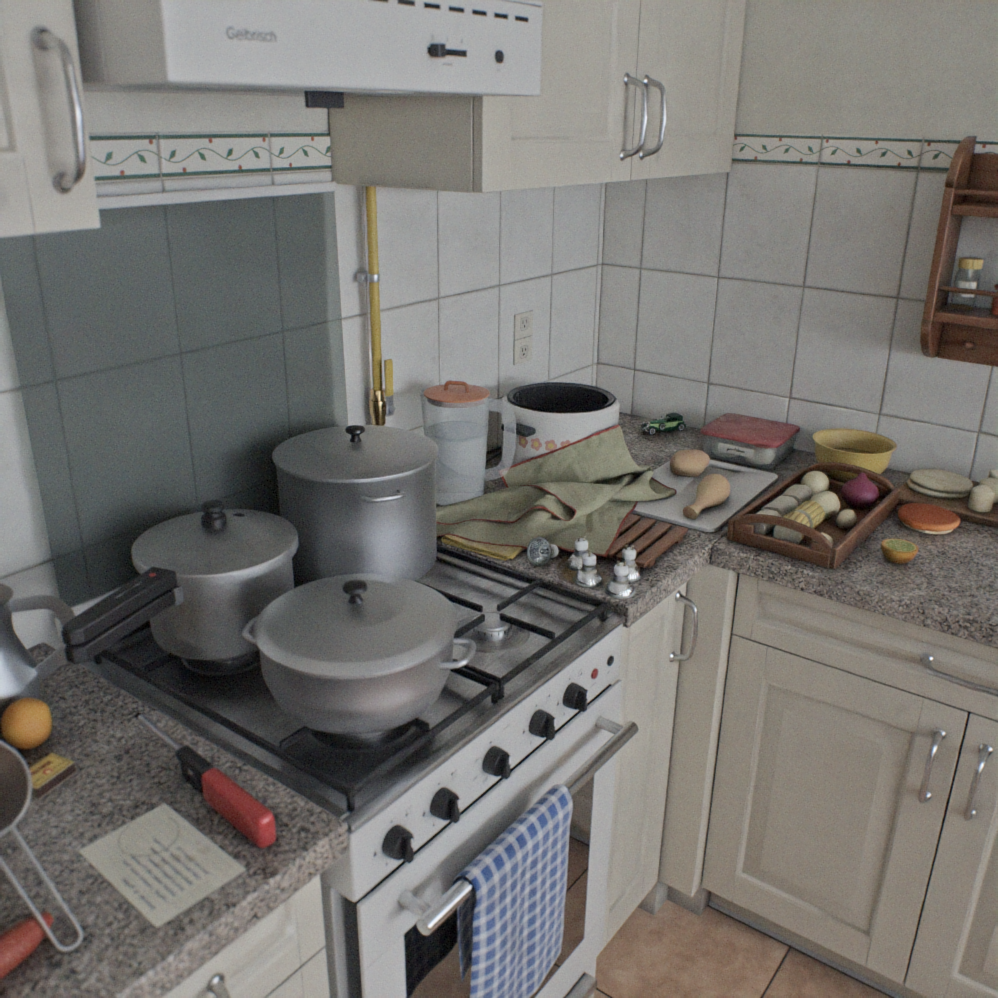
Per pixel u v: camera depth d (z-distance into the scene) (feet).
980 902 5.358
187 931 2.885
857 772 5.569
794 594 5.478
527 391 6.708
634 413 7.994
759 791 6.052
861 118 6.281
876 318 6.590
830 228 6.599
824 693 5.546
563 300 7.425
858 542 5.542
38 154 2.905
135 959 2.784
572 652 4.514
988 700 4.974
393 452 4.786
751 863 6.253
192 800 3.442
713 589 5.658
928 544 5.607
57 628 4.413
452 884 4.043
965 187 5.927
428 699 3.753
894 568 5.300
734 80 6.600
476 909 3.813
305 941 3.509
